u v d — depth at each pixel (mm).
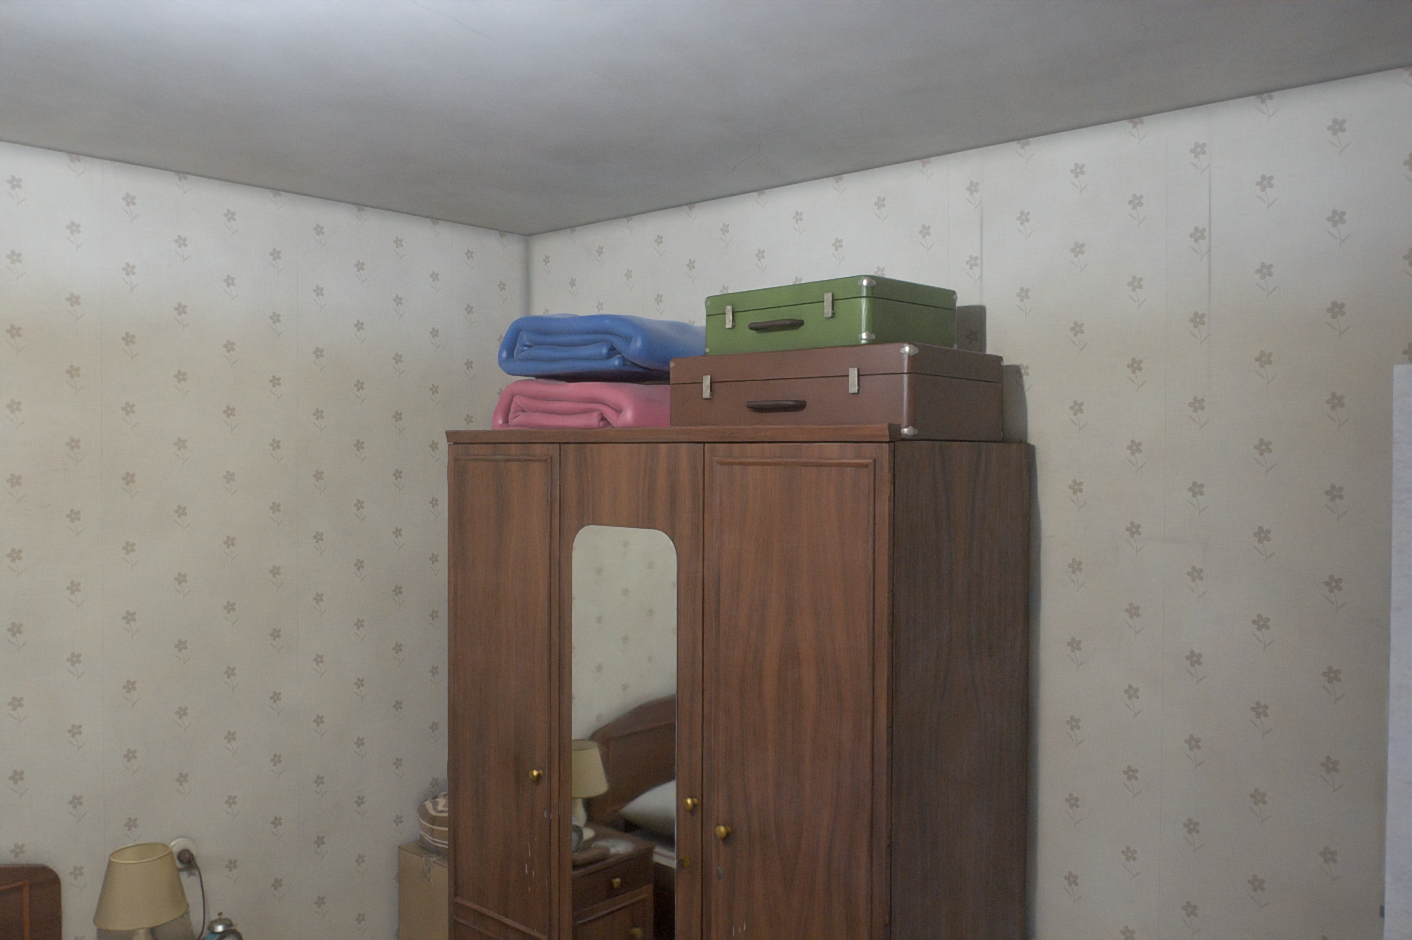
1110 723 2481
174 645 2956
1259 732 2272
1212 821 2334
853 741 2201
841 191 2958
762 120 2475
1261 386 2267
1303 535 2215
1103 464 2489
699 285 3299
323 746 3279
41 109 2390
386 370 3423
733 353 2539
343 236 3310
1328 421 2184
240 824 3094
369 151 2739
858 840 2194
